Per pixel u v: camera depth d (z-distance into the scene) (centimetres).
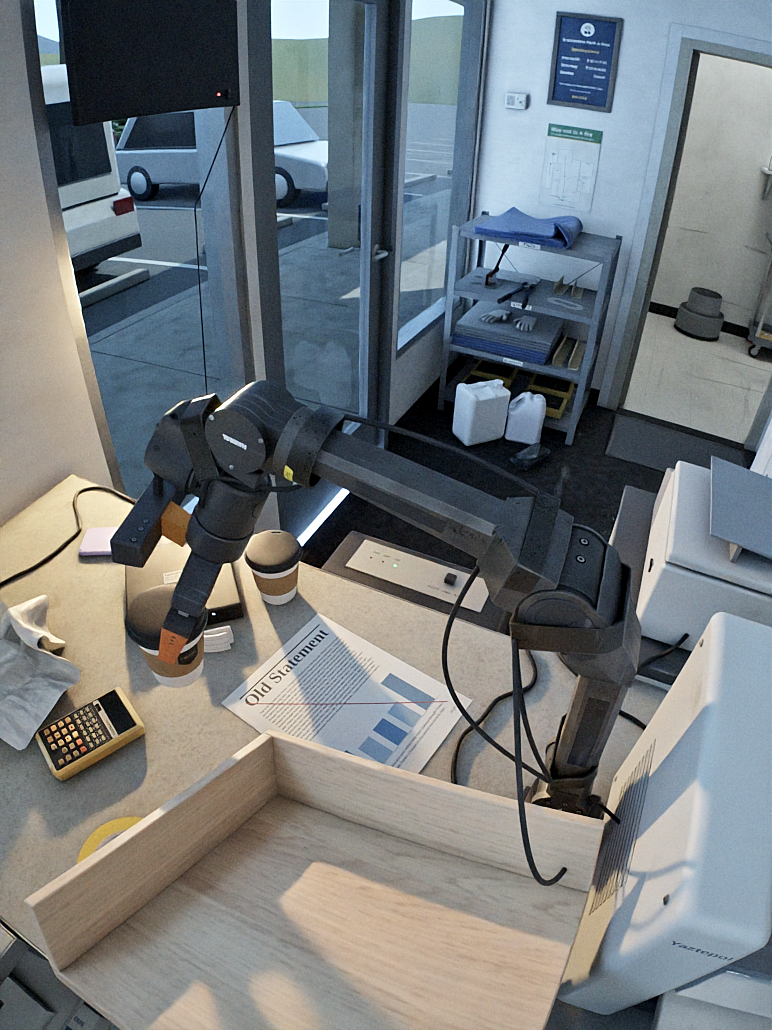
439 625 93.7
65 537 105.8
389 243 231.7
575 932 41.5
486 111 274.5
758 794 37.1
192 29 99.2
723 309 463.3
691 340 448.3
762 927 29.7
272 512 211.8
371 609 95.8
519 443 308.6
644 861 43.3
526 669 87.5
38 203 91.8
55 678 79.9
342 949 40.6
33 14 73.9
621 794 62.2
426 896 46.3
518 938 41.4
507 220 278.3
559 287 300.2
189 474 49.5
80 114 86.4
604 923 46.2
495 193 299.5
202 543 52.4
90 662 84.5
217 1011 34.2
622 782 64.9
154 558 97.3
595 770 53.9
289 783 59.0
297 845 52.6
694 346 438.3
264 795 58.1
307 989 36.7
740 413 353.5
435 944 41.1
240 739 76.6
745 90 355.2
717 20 202.9
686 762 43.4
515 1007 35.0
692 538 80.7
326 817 56.8
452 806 50.3
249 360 172.6
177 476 49.8
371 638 91.2
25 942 54.8
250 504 50.4
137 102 96.1
